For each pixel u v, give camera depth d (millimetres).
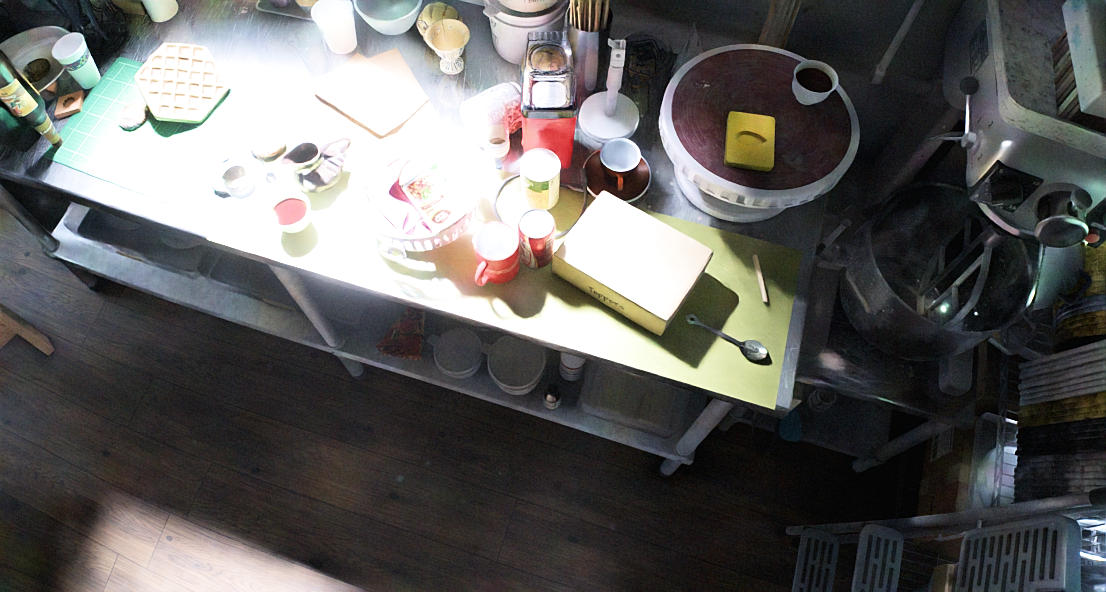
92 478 1973
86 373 2120
